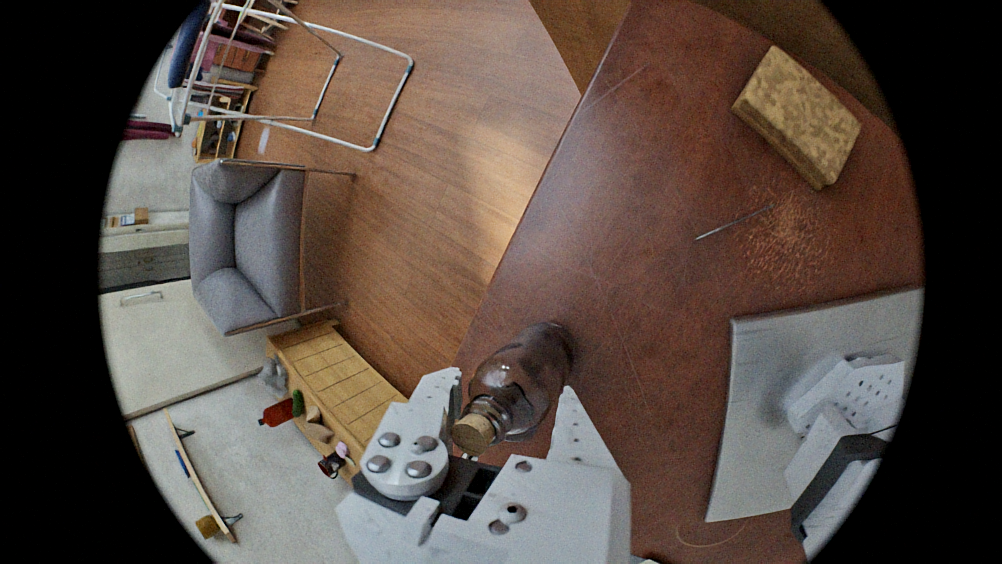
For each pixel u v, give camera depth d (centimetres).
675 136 15.0
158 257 173.0
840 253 11.5
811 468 8.2
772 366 13.2
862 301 10.2
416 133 121.3
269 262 105.9
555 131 99.8
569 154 17.5
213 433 83.2
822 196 11.6
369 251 139.3
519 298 19.9
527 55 98.8
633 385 17.7
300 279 120.9
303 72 153.8
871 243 10.2
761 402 13.6
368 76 129.4
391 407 8.6
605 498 5.6
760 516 14.2
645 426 17.7
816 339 11.9
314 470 103.2
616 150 16.4
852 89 11.6
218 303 93.8
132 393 60.2
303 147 155.9
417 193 124.3
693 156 14.8
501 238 112.5
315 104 148.8
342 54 136.6
